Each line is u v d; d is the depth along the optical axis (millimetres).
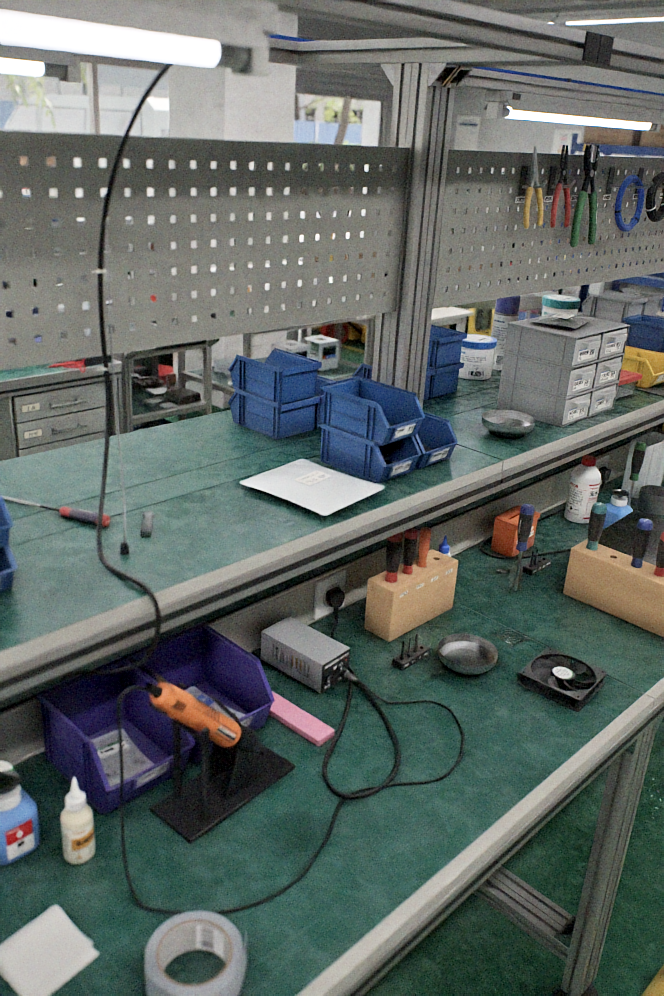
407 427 1499
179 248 1298
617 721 1480
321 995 984
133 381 4187
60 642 1037
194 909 1081
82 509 1308
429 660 1621
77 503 1365
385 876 1145
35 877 1114
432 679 1565
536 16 7131
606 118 2560
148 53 830
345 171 1491
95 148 1155
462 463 1627
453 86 1569
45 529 1274
